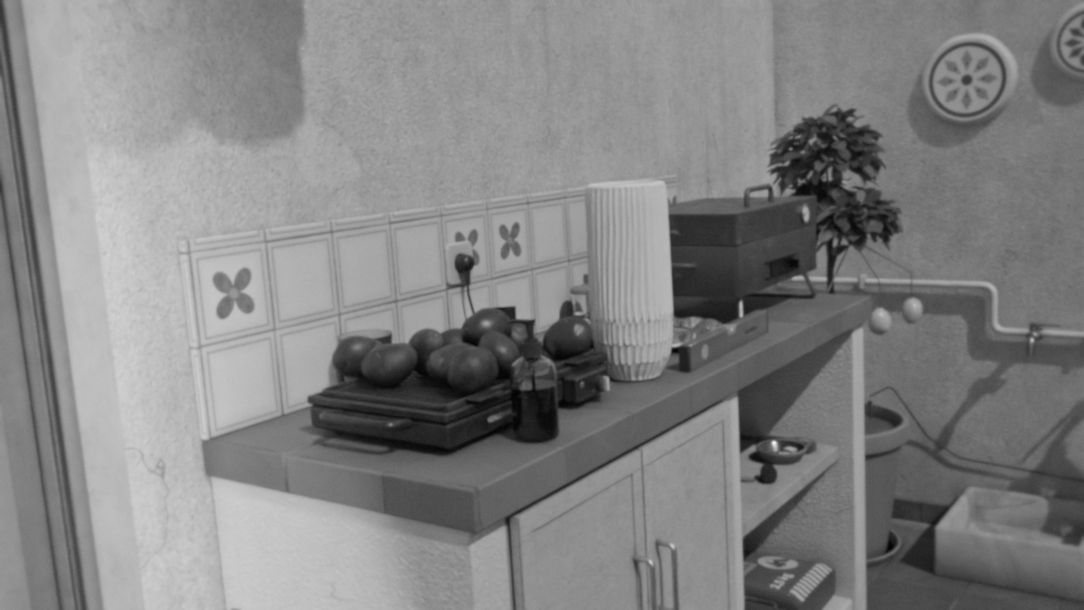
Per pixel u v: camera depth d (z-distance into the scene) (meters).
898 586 2.974
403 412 1.518
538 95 2.381
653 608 1.685
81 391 1.598
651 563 1.675
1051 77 3.002
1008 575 2.909
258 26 1.724
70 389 1.603
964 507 3.189
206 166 1.652
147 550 1.594
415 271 2.042
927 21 3.170
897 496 3.468
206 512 1.680
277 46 1.759
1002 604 2.828
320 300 1.841
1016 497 3.218
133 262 1.554
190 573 1.660
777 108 3.486
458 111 2.152
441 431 1.480
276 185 1.770
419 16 2.043
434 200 2.103
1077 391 3.099
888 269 3.361
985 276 3.195
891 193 3.316
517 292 2.320
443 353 1.622
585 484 1.561
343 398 1.608
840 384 2.638
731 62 3.205
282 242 1.765
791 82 3.444
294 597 1.606
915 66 3.212
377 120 1.961
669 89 2.889
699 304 2.663
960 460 3.329
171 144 1.599
